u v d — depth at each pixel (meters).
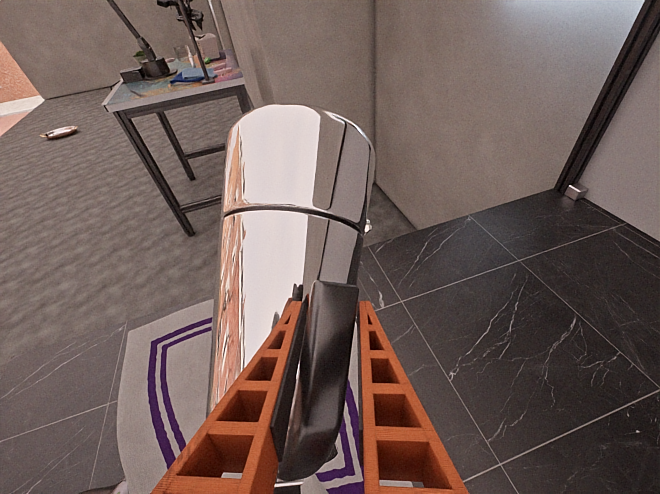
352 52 1.616
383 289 0.583
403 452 0.067
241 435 0.068
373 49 1.641
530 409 0.412
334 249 0.151
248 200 0.151
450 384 0.446
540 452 0.377
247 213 0.149
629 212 0.631
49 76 5.019
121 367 0.523
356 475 0.372
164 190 1.771
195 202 1.888
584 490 0.347
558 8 0.728
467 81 1.075
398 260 0.633
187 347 0.537
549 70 0.792
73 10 4.635
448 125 1.246
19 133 4.015
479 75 1.016
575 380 0.432
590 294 0.528
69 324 1.589
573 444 0.379
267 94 1.910
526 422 0.401
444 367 0.464
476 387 0.439
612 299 0.516
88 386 0.505
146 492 0.366
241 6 1.816
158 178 1.706
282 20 1.426
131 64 5.269
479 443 0.390
